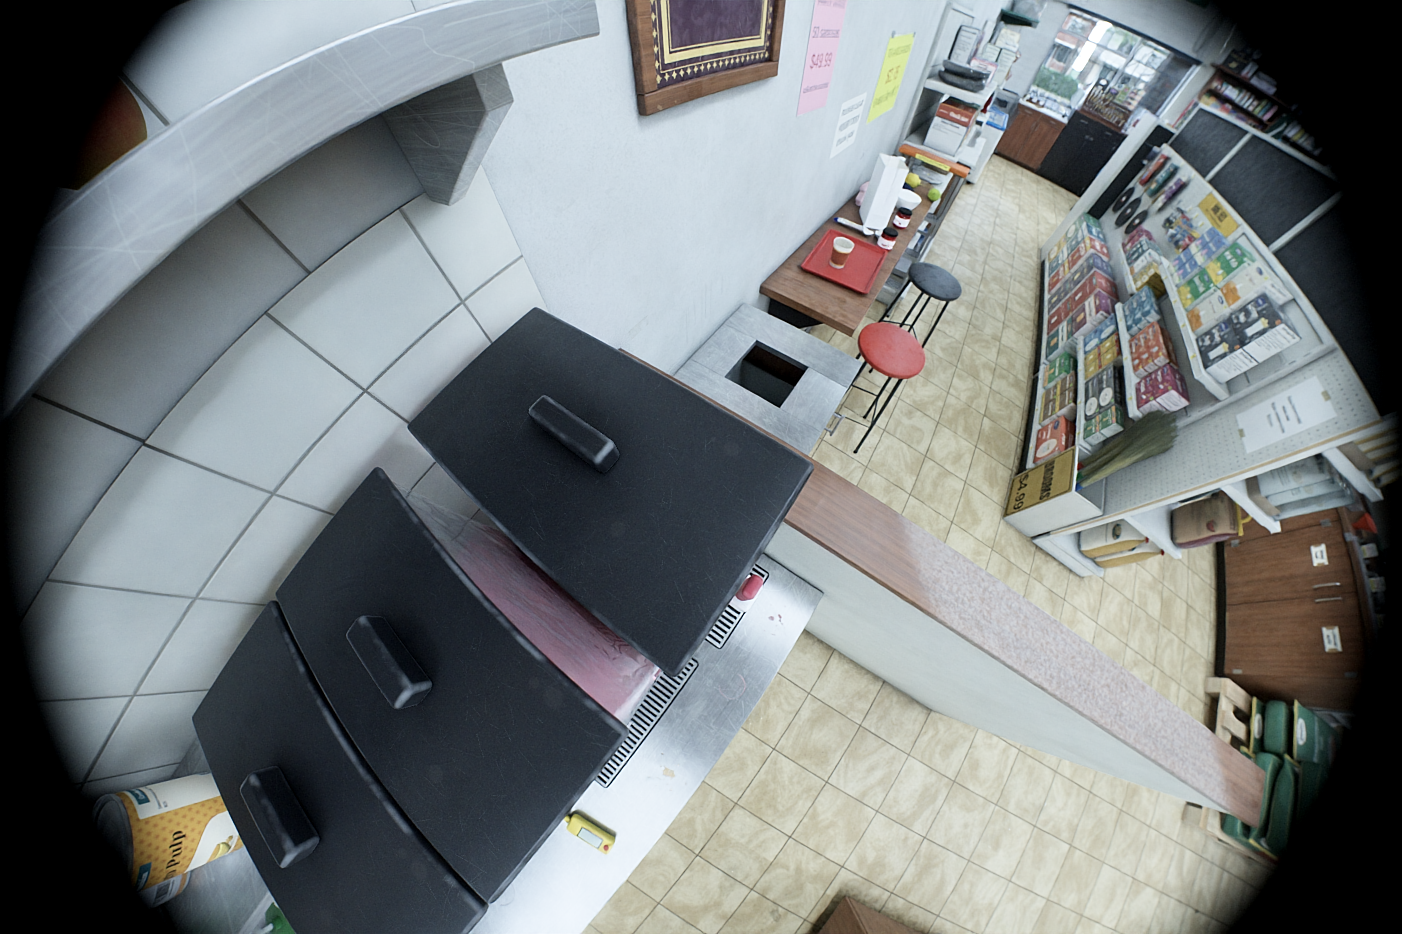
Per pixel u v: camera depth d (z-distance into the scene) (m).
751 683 0.696
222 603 0.227
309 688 0.196
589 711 0.202
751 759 1.310
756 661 0.715
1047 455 1.596
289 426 0.240
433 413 0.310
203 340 0.155
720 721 0.664
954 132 1.325
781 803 1.223
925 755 1.267
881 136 1.229
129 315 0.108
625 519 0.264
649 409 0.305
